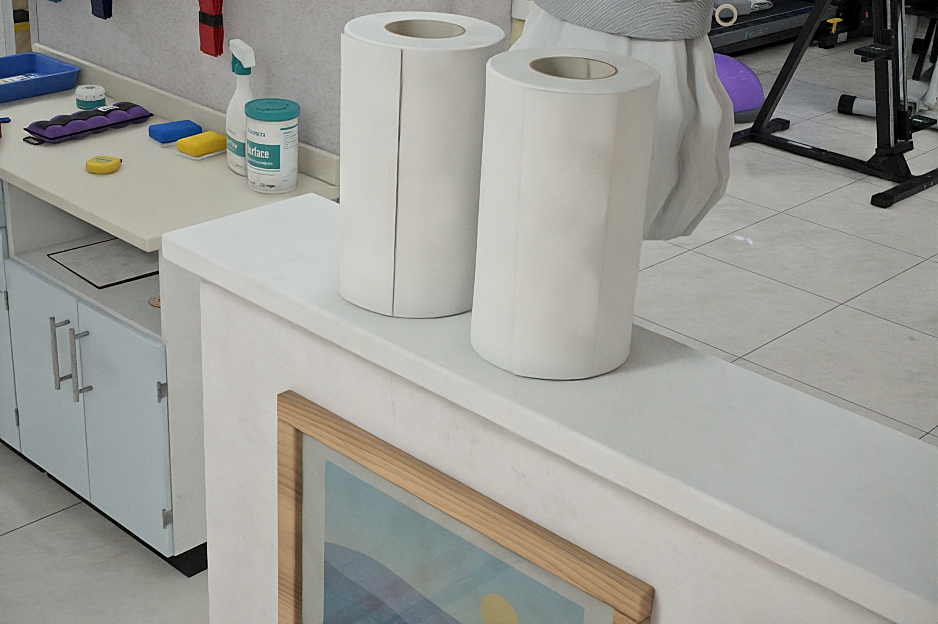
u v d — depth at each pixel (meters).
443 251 1.103
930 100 6.334
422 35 1.119
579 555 1.025
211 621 1.447
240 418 1.306
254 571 1.362
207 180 2.917
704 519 0.906
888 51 5.466
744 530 0.885
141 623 2.866
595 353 1.035
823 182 5.685
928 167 5.941
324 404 1.209
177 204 2.780
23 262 3.061
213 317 1.292
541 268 0.999
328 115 2.910
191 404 2.843
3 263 3.093
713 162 1.159
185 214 2.733
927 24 8.559
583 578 1.020
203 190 2.861
